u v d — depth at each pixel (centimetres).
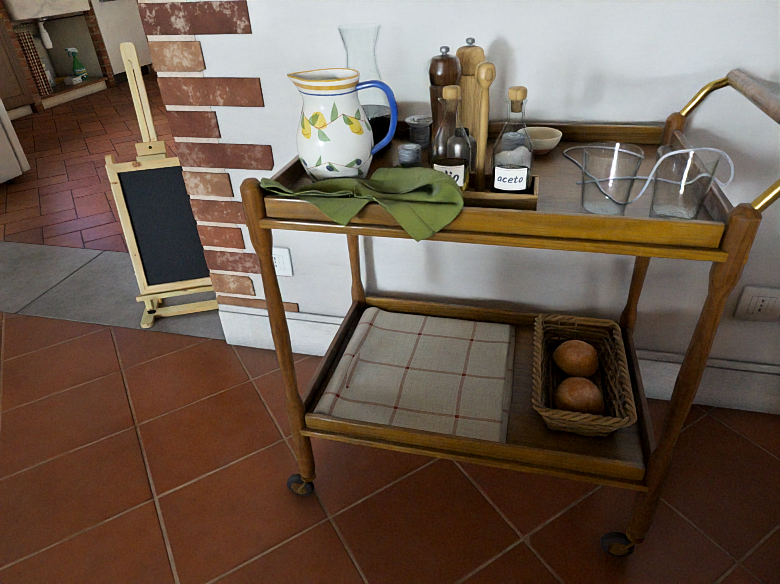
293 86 113.8
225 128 122.9
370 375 111.8
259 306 149.6
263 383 144.3
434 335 122.4
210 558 102.9
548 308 128.3
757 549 99.8
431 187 73.8
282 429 129.9
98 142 344.4
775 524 103.9
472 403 103.7
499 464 92.5
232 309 152.1
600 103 101.3
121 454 125.4
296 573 99.6
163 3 110.4
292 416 98.4
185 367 151.1
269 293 84.1
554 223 67.4
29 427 134.0
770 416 127.0
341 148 76.4
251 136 122.5
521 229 68.9
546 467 91.1
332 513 109.9
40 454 126.4
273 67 112.6
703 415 128.4
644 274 110.8
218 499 114.0
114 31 485.9
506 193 72.6
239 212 134.0
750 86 80.7
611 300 123.2
